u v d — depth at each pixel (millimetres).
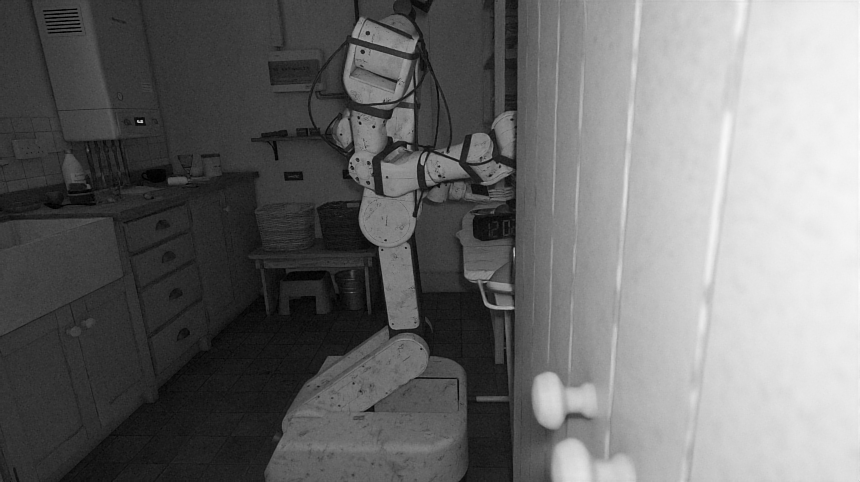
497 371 2344
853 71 105
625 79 246
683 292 187
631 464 249
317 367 2449
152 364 2157
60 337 1672
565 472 244
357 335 2791
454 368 1660
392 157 1177
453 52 2994
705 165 168
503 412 2022
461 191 1583
